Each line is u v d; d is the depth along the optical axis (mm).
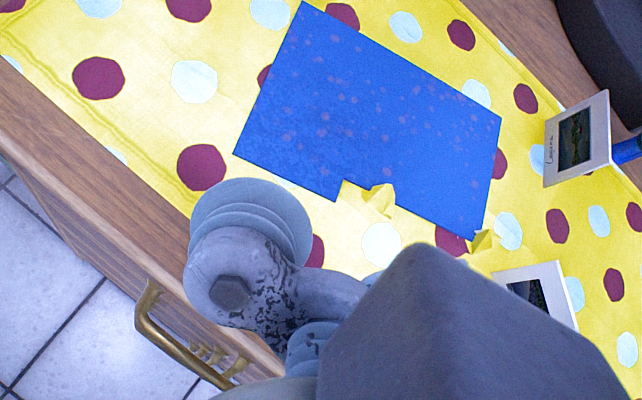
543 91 332
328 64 262
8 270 876
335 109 257
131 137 214
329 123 253
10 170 920
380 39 285
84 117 208
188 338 741
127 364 919
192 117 228
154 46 229
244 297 100
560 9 361
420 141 273
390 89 274
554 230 302
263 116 239
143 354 935
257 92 244
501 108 310
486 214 282
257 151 233
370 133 261
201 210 120
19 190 918
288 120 244
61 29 213
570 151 291
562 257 299
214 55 240
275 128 240
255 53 250
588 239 313
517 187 298
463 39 313
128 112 216
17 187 918
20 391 834
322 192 241
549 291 231
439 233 265
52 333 880
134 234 205
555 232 301
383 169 259
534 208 299
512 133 308
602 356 54
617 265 318
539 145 316
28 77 203
